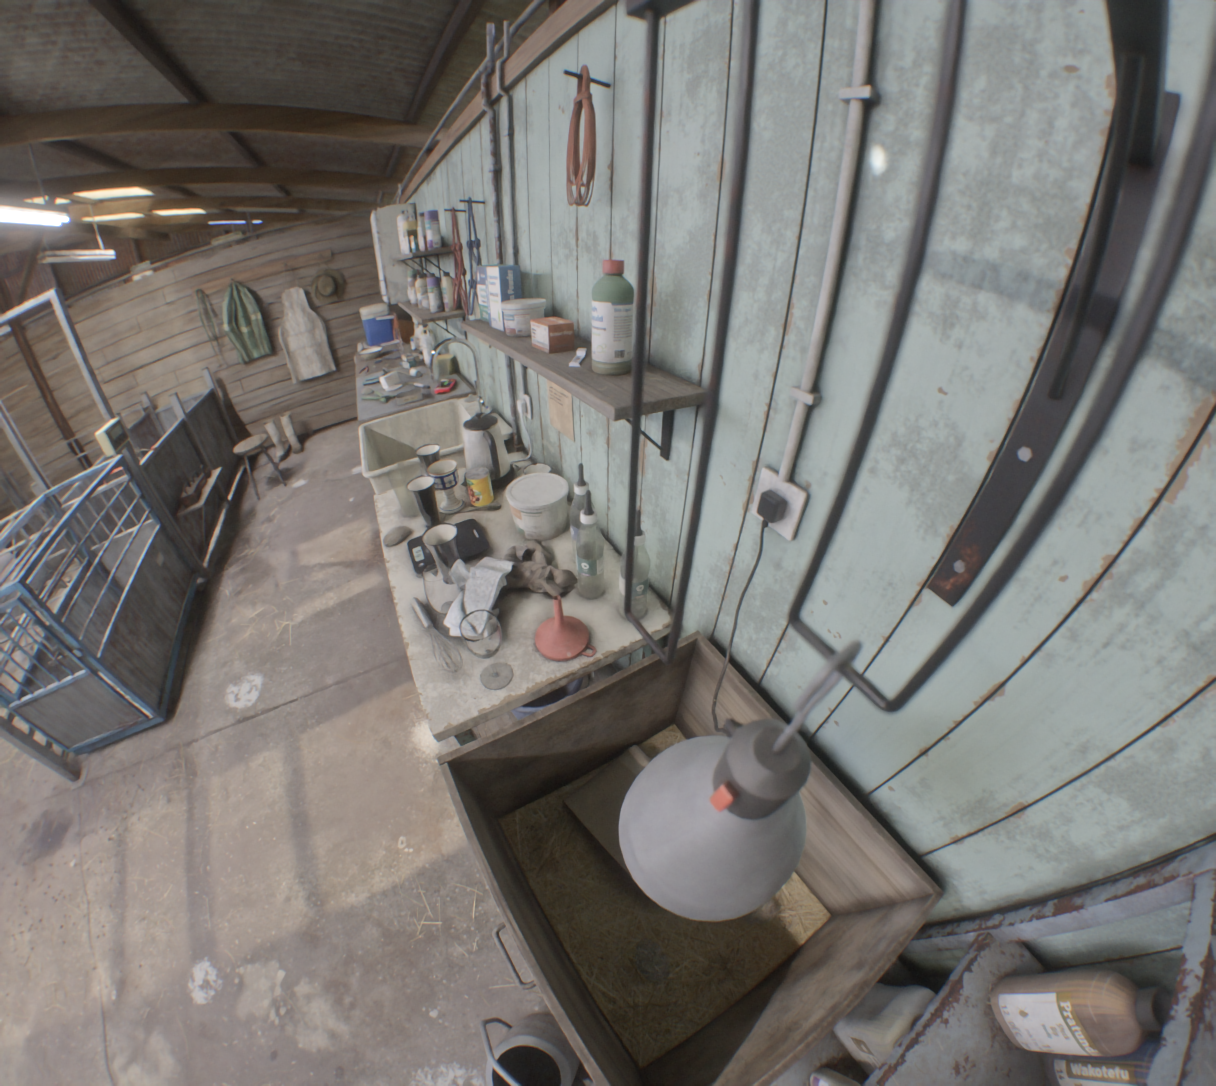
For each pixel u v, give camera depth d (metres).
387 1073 0.605
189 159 1.583
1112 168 0.086
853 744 0.599
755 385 0.548
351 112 1.429
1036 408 0.256
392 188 2.725
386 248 2.160
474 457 1.297
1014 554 0.104
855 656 0.204
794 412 0.509
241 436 3.243
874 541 0.470
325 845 1.107
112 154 1.075
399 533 1.149
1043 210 0.183
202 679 1.524
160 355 2.338
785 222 0.395
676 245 0.556
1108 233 0.113
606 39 0.433
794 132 0.322
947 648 0.136
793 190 0.365
